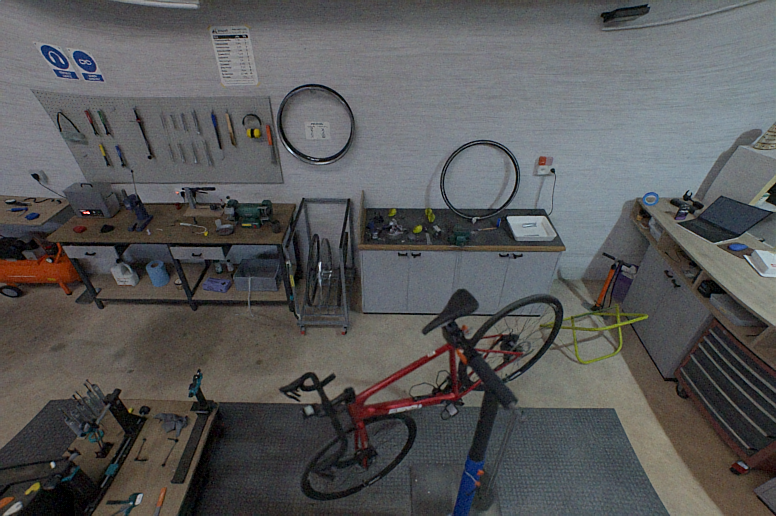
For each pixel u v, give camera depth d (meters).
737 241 3.214
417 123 3.485
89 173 3.817
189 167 3.758
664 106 3.347
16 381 3.484
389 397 3.314
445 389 2.205
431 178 3.787
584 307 4.105
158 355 3.665
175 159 3.713
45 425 3.160
